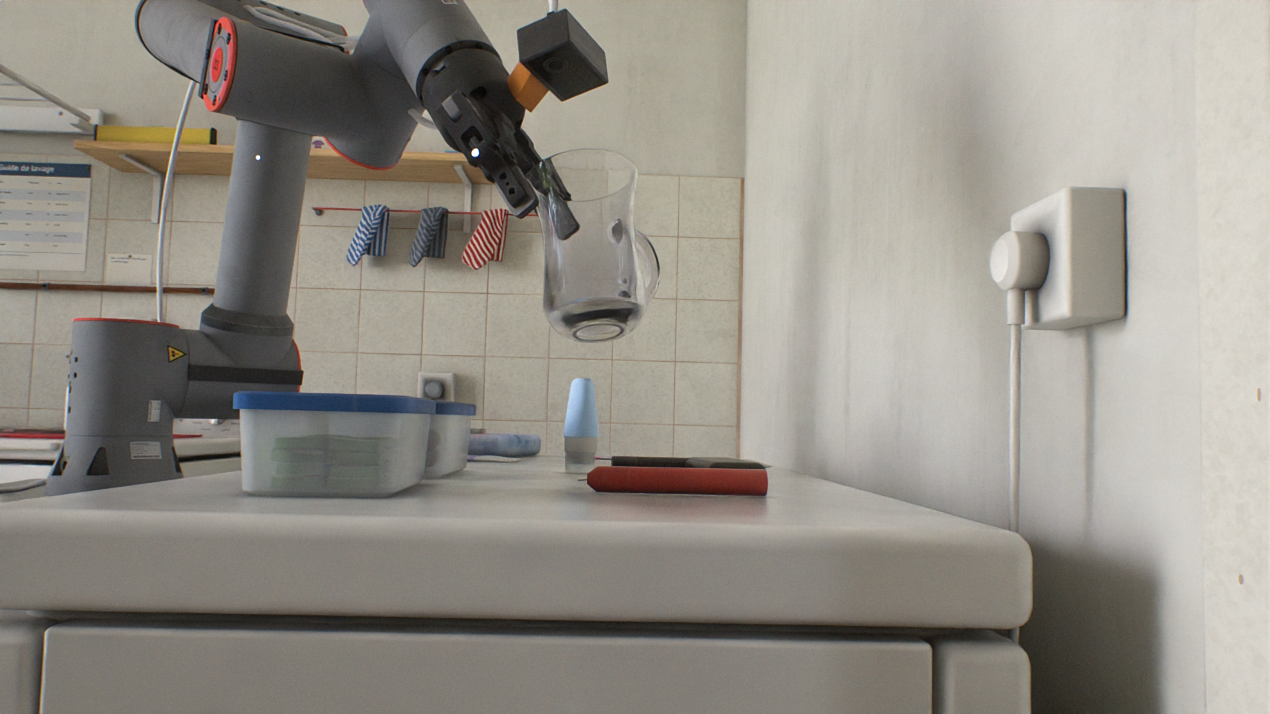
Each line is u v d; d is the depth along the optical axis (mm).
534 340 2215
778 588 508
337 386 2193
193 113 2234
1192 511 497
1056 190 660
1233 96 455
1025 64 716
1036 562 675
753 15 2183
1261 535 427
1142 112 555
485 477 868
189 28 897
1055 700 641
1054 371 656
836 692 505
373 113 844
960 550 513
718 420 2215
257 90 778
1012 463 598
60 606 500
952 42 875
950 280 863
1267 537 424
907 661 508
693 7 2290
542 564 505
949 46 882
